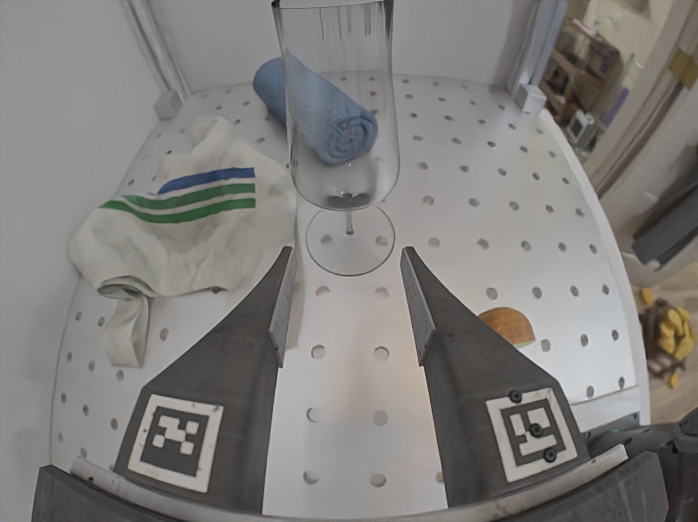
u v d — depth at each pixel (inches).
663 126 16.08
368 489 6.70
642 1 22.70
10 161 5.57
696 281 40.65
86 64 8.31
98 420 7.39
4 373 5.09
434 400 2.69
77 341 8.91
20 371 6.01
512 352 2.42
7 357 5.45
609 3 34.79
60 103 7.57
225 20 12.53
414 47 14.45
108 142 11.62
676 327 27.21
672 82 12.76
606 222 10.68
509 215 10.85
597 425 6.18
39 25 4.33
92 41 8.03
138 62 12.20
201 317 9.42
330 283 9.84
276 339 2.93
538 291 9.43
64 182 9.00
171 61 14.03
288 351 8.81
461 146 12.82
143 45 11.69
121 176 13.19
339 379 8.35
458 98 14.94
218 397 2.01
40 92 6.14
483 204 11.14
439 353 2.67
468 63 14.88
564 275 9.46
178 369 2.20
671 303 39.51
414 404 7.87
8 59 3.61
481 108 14.47
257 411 2.18
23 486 3.74
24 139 6.06
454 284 9.60
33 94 5.79
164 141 14.58
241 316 2.89
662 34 10.94
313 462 7.17
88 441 6.89
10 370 5.46
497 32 12.42
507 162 12.30
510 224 10.64
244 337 2.62
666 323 29.21
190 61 14.81
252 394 2.17
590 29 45.25
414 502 6.40
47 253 8.31
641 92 17.90
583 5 45.81
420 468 6.92
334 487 6.77
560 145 13.24
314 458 7.23
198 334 9.13
